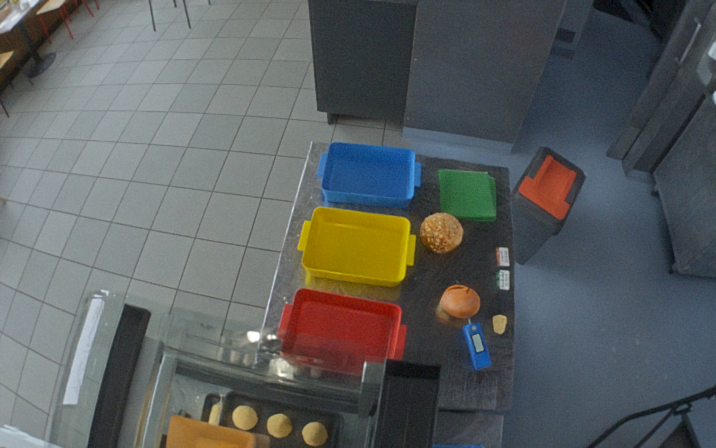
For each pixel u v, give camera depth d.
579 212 2.151
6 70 2.931
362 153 1.156
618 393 1.586
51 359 1.659
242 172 2.295
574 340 1.756
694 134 1.689
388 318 0.929
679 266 1.772
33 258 1.977
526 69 1.835
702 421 1.409
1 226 2.097
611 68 2.958
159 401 0.527
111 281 1.923
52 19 3.419
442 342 0.900
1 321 1.737
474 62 1.875
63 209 2.169
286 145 2.398
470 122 2.226
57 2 2.994
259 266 1.988
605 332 1.765
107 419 0.350
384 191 1.116
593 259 1.989
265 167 2.312
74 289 1.886
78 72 2.963
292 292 0.968
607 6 3.668
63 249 2.017
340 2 1.749
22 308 1.798
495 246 1.030
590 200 2.197
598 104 2.672
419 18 1.724
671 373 1.599
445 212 1.071
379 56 1.994
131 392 0.378
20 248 2.011
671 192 1.931
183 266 1.981
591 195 2.216
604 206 2.174
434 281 0.982
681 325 1.739
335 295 0.904
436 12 1.678
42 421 1.466
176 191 2.229
